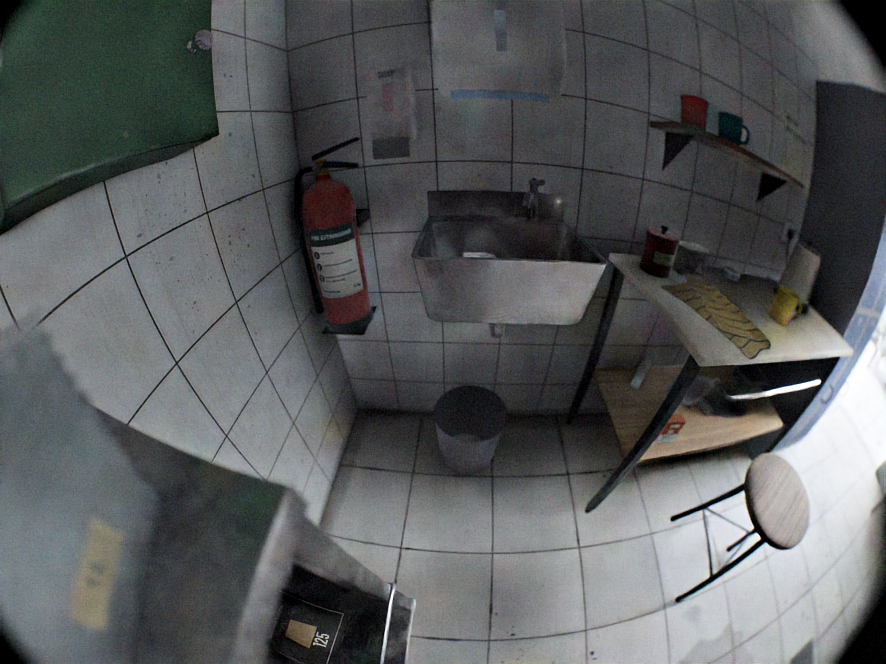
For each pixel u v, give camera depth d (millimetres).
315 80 591
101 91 101
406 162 724
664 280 639
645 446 588
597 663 401
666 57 411
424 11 466
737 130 384
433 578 728
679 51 382
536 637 527
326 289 796
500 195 737
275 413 697
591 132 607
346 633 296
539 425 1202
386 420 1278
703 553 573
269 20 411
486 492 976
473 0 366
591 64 493
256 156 548
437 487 1007
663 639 383
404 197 783
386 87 541
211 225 455
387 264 909
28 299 120
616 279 787
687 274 654
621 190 682
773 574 328
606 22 402
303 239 721
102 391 238
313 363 917
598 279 515
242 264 564
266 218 631
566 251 693
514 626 570
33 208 95
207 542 107
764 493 352
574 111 583
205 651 55
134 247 289
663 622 434
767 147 433
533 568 722
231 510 126
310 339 897
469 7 378
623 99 530
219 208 468
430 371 1150
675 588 516
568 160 665
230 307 535
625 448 725
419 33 507
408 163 725
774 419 629
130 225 274
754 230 618
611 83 511
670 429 679
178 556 94
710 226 668
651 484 877
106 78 98
